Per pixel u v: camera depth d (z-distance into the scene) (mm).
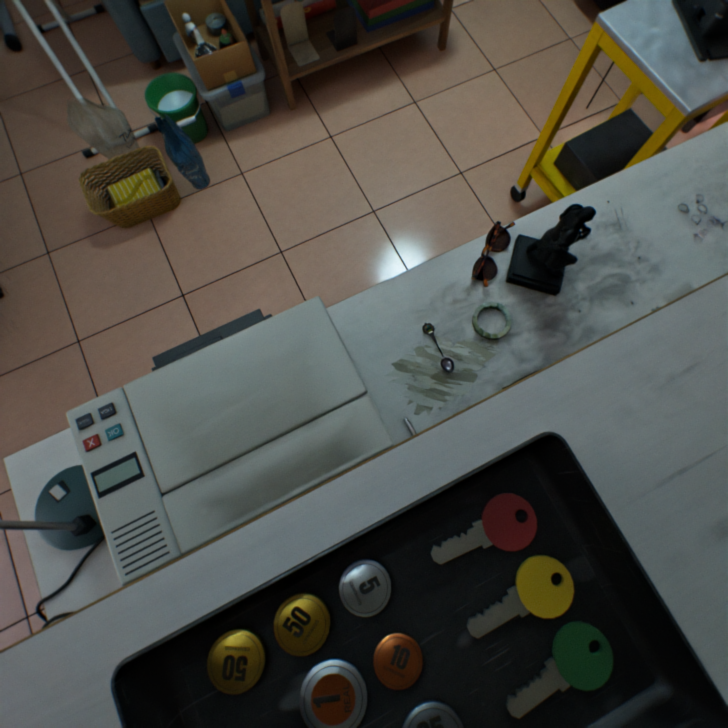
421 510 170
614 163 1332
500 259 789
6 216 1632
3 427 1425
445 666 157
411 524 170
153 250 1599
